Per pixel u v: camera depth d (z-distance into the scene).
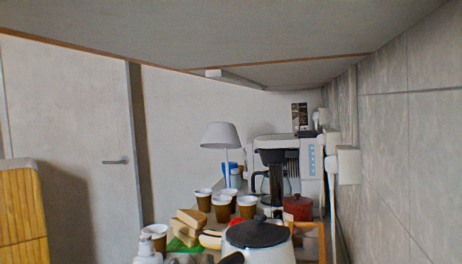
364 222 0.589
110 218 2.030
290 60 0.499
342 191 0.942
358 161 0.601
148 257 0.671
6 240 1.514
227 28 0.263
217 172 2.044
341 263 0.841
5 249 1.513
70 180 2.084
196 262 0.819
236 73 0.659
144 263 0.665
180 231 1.056
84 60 1.969
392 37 0.348
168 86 2.064
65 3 0.177
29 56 2.077
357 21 0.265
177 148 2.090
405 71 0.318
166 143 2.105
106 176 2.006
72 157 2.062
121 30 0.246
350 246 0.802
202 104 2.024
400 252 0.361
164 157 2.117
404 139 0.331
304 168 1.168
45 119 2.091
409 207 0.323
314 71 0.725
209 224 1.189
